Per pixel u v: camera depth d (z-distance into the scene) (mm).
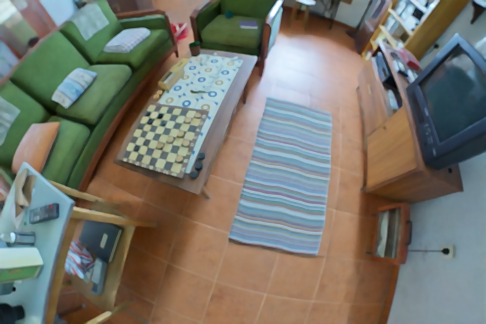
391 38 1200
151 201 1103
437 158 493
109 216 580
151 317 804
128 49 1061
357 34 2078
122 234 778
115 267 706
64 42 799
